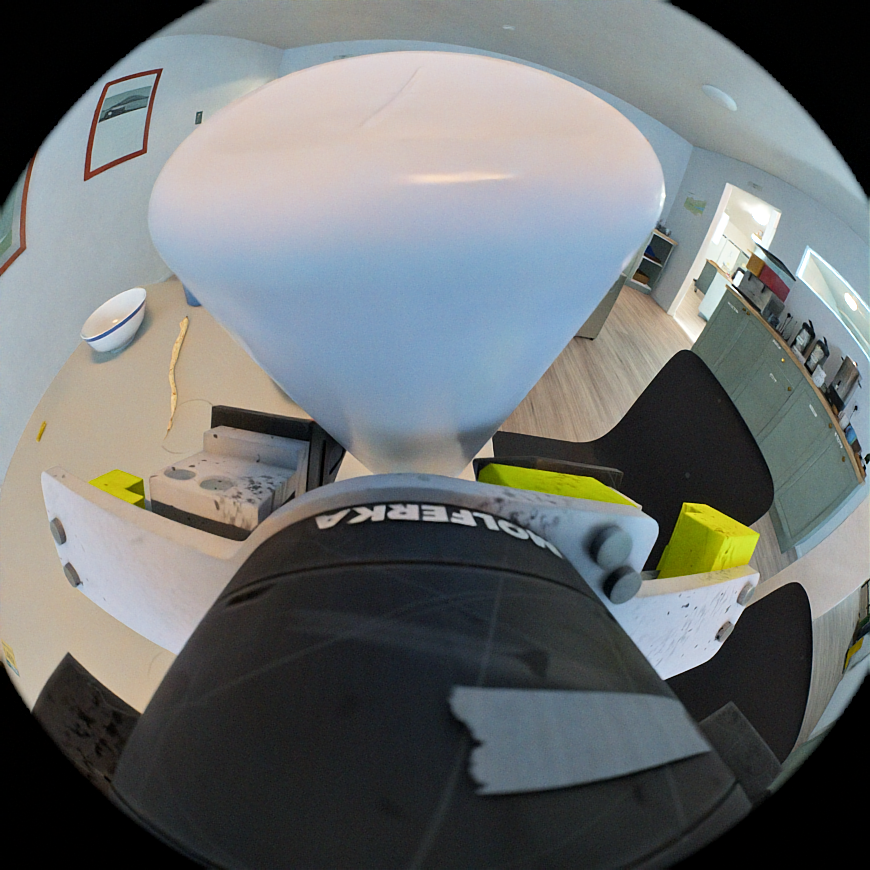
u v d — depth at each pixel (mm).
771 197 1182
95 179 573
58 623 109
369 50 1607
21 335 495
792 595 242
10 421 501
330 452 92
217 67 790
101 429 272
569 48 1043
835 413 872
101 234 933
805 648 157
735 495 431
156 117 704
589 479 56
